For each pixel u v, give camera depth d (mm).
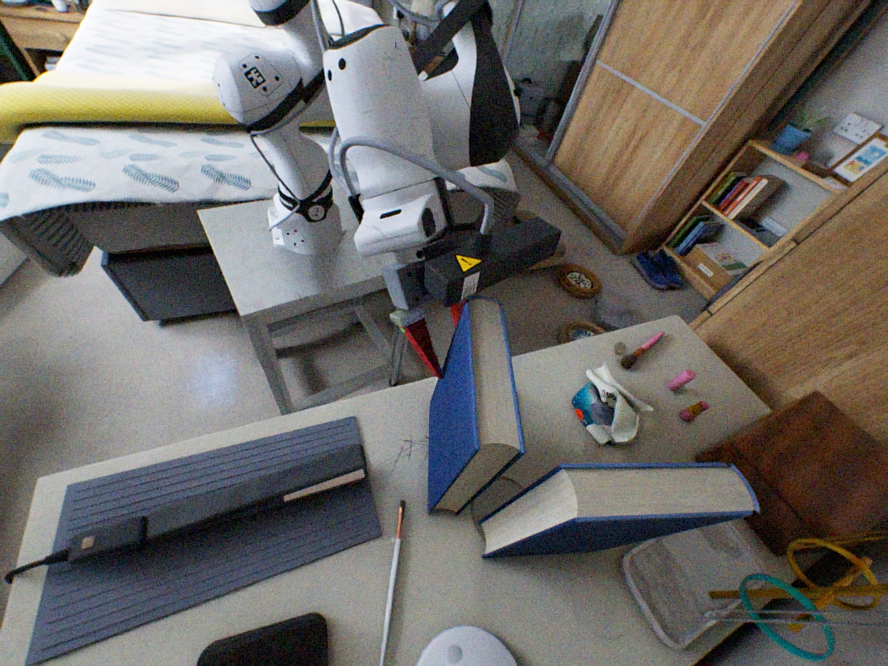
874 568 445
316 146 715
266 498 373
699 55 1723
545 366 621
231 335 1404
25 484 988
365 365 1433
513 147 3035
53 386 1162
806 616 303
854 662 317
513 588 406
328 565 387
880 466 491
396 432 496
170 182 949
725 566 458
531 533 306
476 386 293
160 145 1006
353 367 1417
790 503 453
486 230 248
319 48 575
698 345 733
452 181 230
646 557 447
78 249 993
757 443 476
